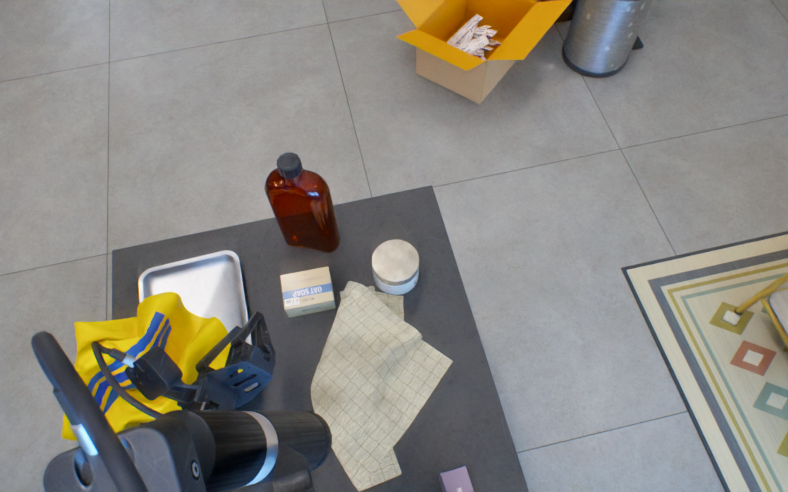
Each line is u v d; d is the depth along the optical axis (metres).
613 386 1.592
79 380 0.176
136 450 0.203
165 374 0.599
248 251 0.916
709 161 1.937
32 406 1.618
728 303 1.691
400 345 0.809
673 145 1.974
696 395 1.569
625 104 2.066
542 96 2.096
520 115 2.058
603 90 2.100
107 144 2.055
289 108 2.108
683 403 1.565
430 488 0.743
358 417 0.774
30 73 2.235
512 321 1.691
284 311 0.865
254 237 0.928
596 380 1.602
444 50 1.877
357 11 2.341
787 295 1.544
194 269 0.897
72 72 2.230
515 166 1.953
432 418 0.784
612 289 1.729
